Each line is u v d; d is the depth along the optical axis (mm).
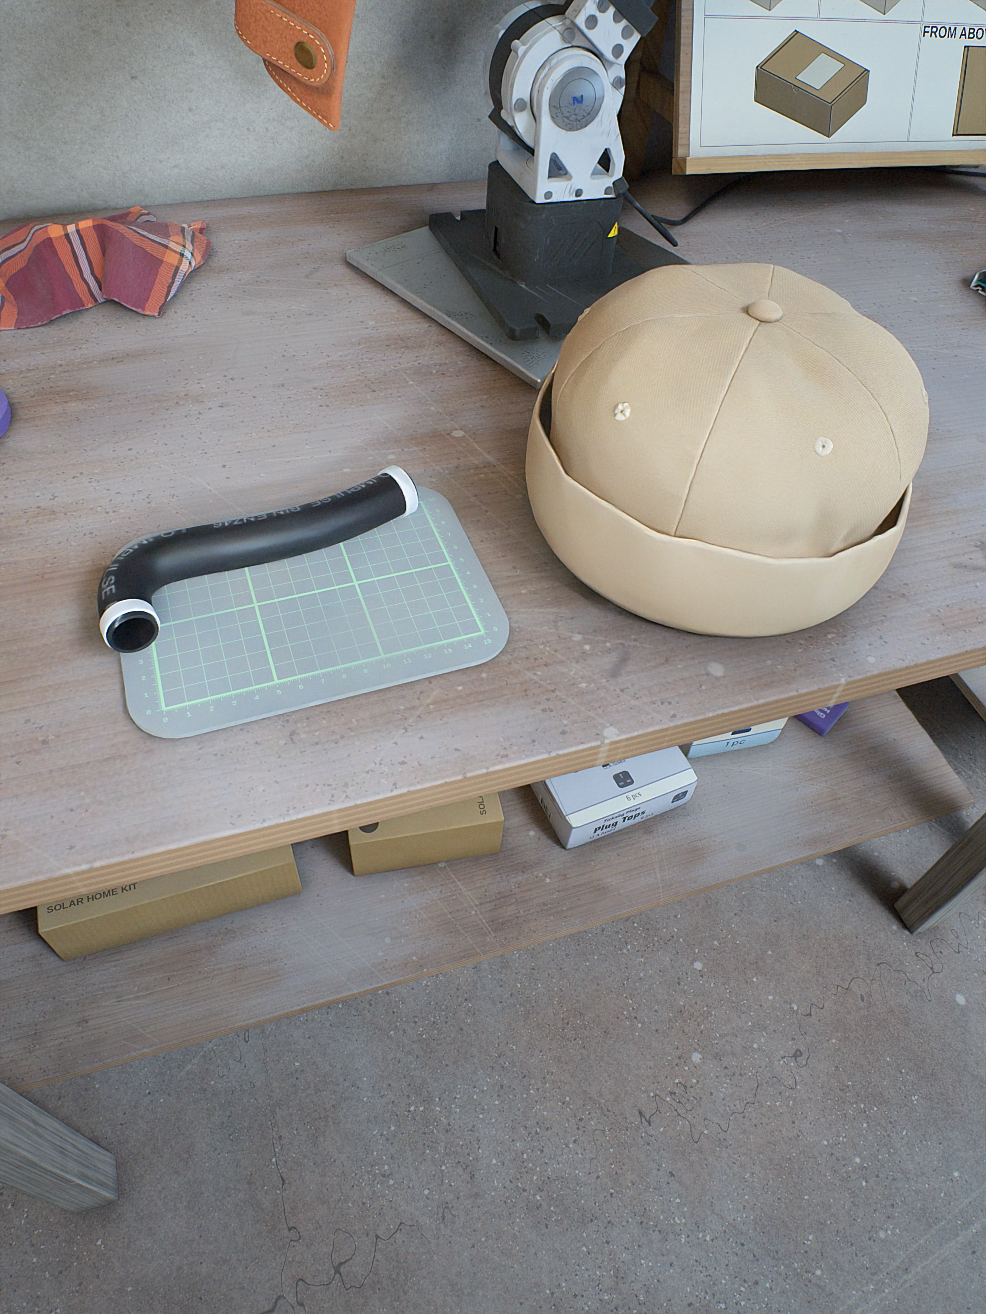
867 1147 992
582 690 406
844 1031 1078
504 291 600
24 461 484
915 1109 1022
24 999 844
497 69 525
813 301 408
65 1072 804
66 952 858
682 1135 990
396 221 705
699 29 617
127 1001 851
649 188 785
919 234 769
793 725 1130
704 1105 1012
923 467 539
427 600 431
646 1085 1023
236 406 529
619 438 384
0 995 844
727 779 1070
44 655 398
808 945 1149
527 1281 888
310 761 372
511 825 1009
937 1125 1012
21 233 585
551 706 399
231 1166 937
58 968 866
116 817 348
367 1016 1053
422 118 721
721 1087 1027
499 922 933
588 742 388
